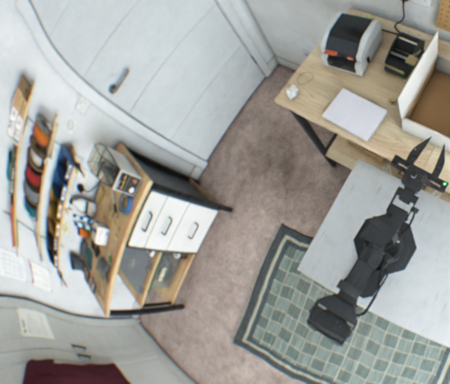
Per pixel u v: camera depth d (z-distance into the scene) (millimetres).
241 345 1346
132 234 897
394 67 967
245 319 1416
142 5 831
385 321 1444
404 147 895
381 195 951
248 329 1392
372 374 1318
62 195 540
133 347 937
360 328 1427
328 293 1502
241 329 1388
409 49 936
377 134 912
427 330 786
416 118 928
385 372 1324
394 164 658
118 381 427
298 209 1688
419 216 924
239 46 1639
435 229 908
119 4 691
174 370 1100
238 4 1439
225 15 1391
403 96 769
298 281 1523
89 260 741
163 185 1038
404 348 1382
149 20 919
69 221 674
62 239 589
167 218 1124
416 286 840
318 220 1665
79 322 506
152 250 1053
